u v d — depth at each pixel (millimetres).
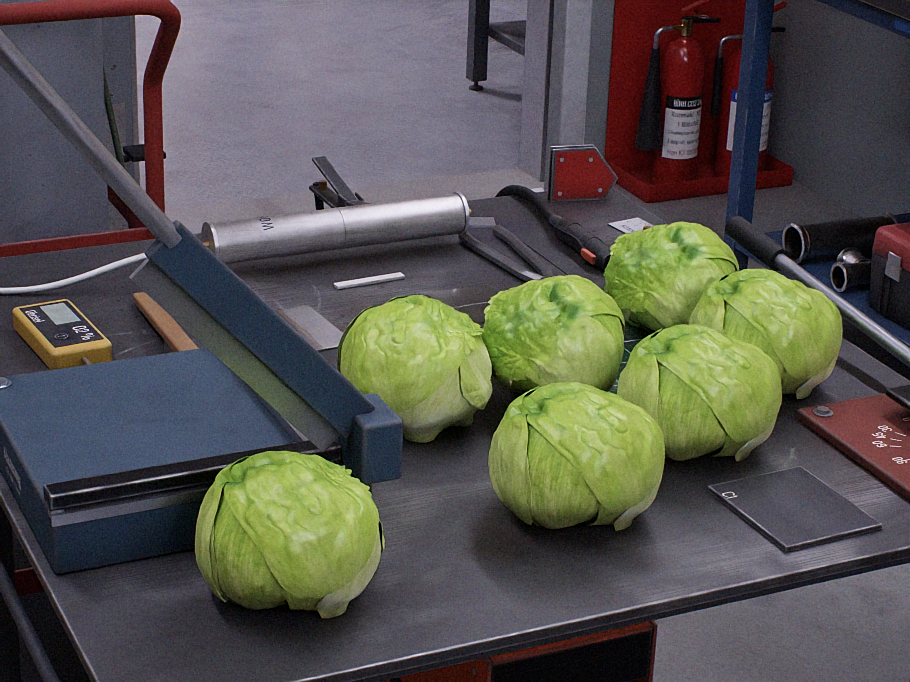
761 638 3265
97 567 1740
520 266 2403
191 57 6359
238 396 1931
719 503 1890
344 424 1764
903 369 4289
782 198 5295
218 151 5493
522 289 2041
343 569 1628
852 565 1802
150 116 2539
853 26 5095
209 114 5805
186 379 1963
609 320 2027
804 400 2110
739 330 2041
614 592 1732
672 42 5197
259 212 5054
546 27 5185
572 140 2751
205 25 6730
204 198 5136
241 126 5709
